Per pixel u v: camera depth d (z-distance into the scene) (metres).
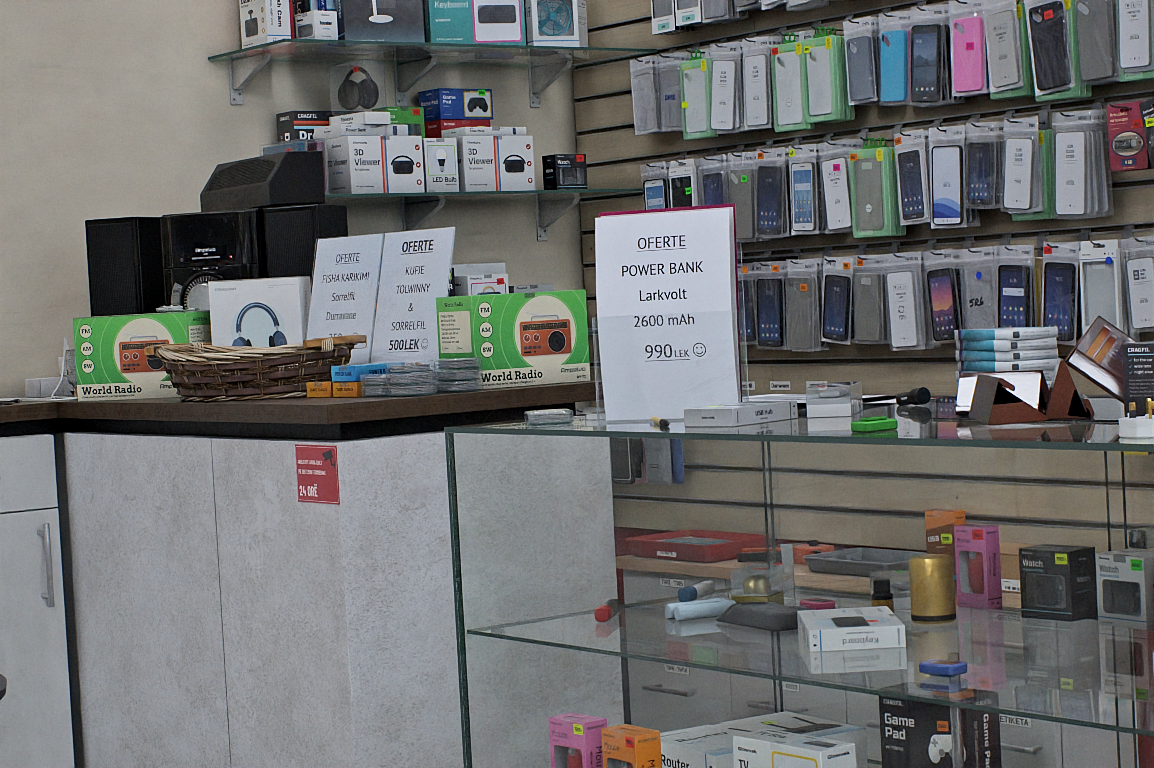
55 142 5.081
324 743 3.892
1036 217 4.667
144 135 5.213
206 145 5.309
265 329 4.499
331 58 5.407
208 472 4.157
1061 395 2.840
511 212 5.838
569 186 5.576
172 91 5.256
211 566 4.173
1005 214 4.797
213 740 4.213
